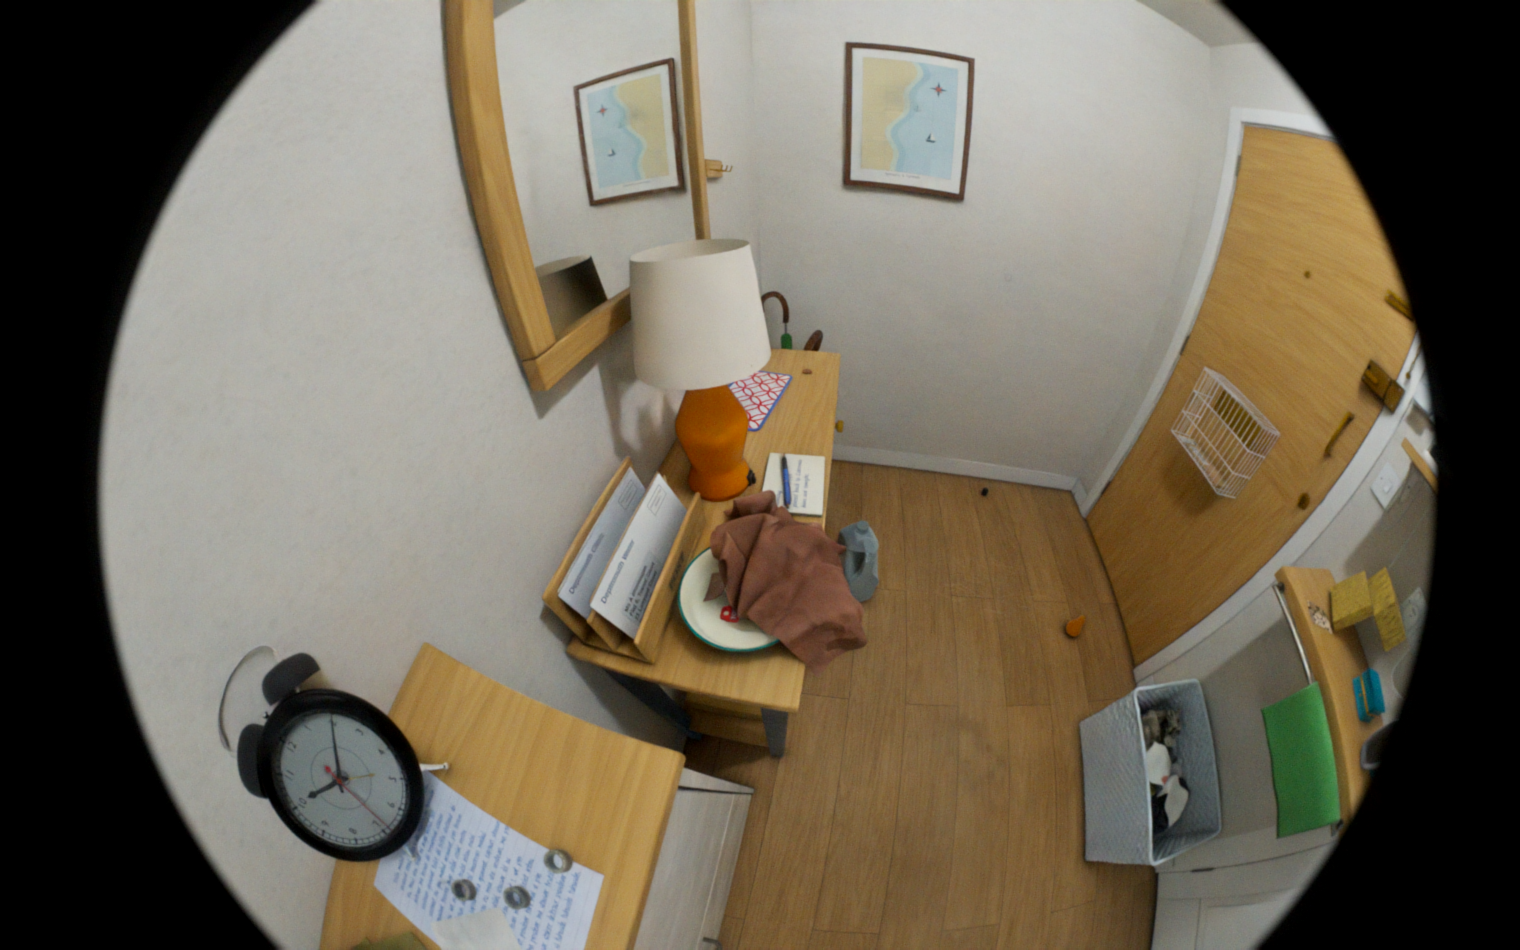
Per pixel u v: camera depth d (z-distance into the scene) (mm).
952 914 577
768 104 866
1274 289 366
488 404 309
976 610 1307
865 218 1118
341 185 96
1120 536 1281
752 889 700
